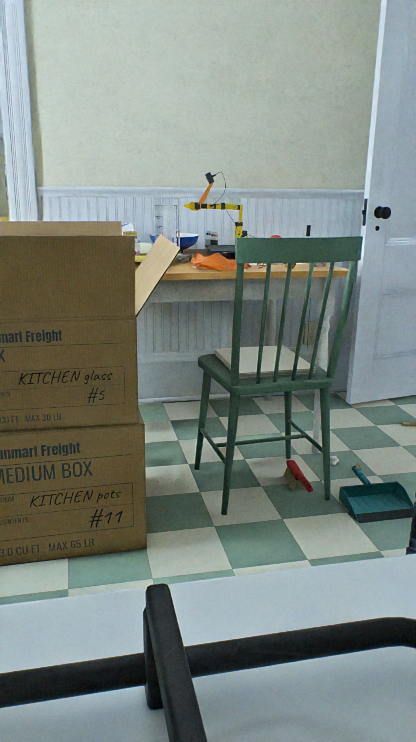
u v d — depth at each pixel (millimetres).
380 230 2775
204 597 256
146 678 198
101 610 247
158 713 200
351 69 2770
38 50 2483
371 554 1809
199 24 2581
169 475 2274
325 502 2099
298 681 214
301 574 272
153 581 1673
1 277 1485
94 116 2600
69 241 1475
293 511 2039
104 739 190
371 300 2868
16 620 241
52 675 194
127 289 1562
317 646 210
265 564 1754
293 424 2312
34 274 1496
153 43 2565
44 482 1680
